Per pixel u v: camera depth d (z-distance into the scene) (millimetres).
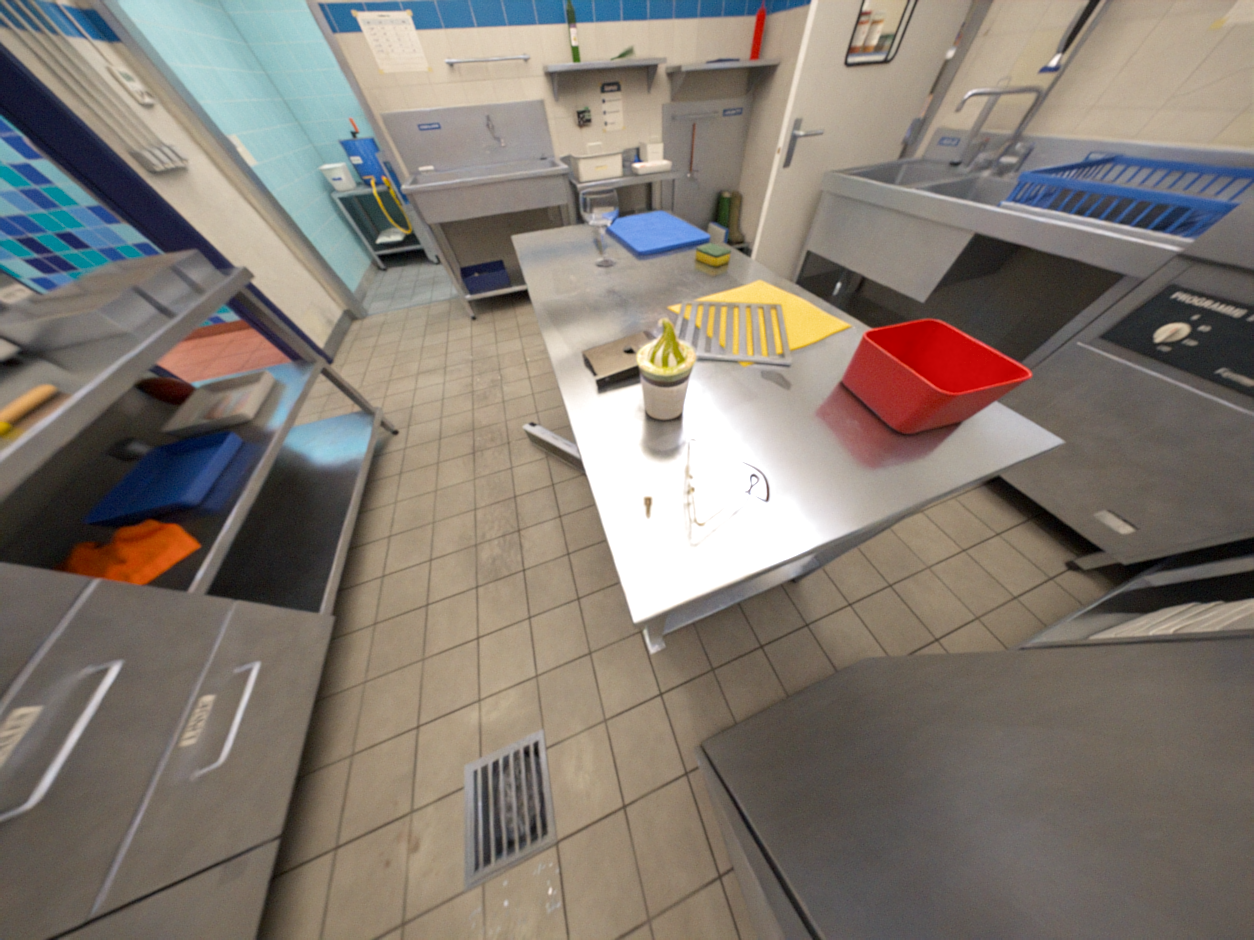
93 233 2065
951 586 1125
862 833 318
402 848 797
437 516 1419
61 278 2161
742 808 459
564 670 1022
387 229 3433
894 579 1150
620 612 1125
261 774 720
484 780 946
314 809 849
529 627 1108
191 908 569
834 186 1507
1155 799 230
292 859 794
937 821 293
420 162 2156
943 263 1222
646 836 789
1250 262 687
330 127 2965
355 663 1064
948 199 1137
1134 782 249
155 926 528
